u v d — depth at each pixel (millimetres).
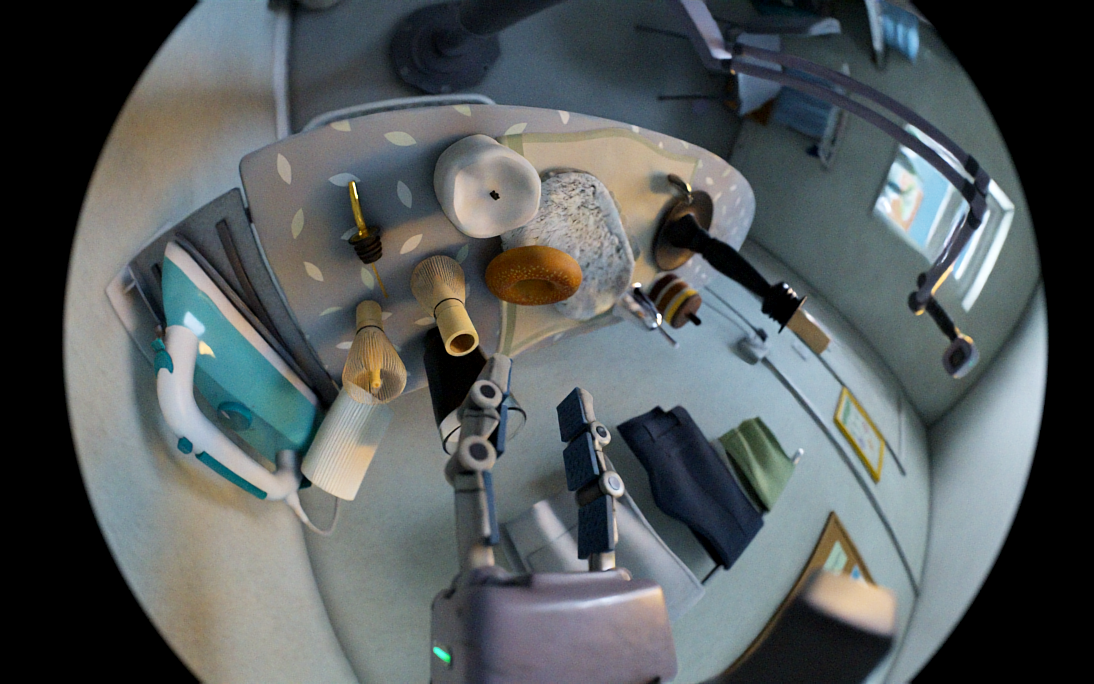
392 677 154
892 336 873
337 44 330
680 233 407
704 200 391
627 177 299
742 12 599
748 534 328
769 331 903
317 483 198
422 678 170
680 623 278
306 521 188
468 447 96
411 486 407
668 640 53
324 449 217
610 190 303
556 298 308
